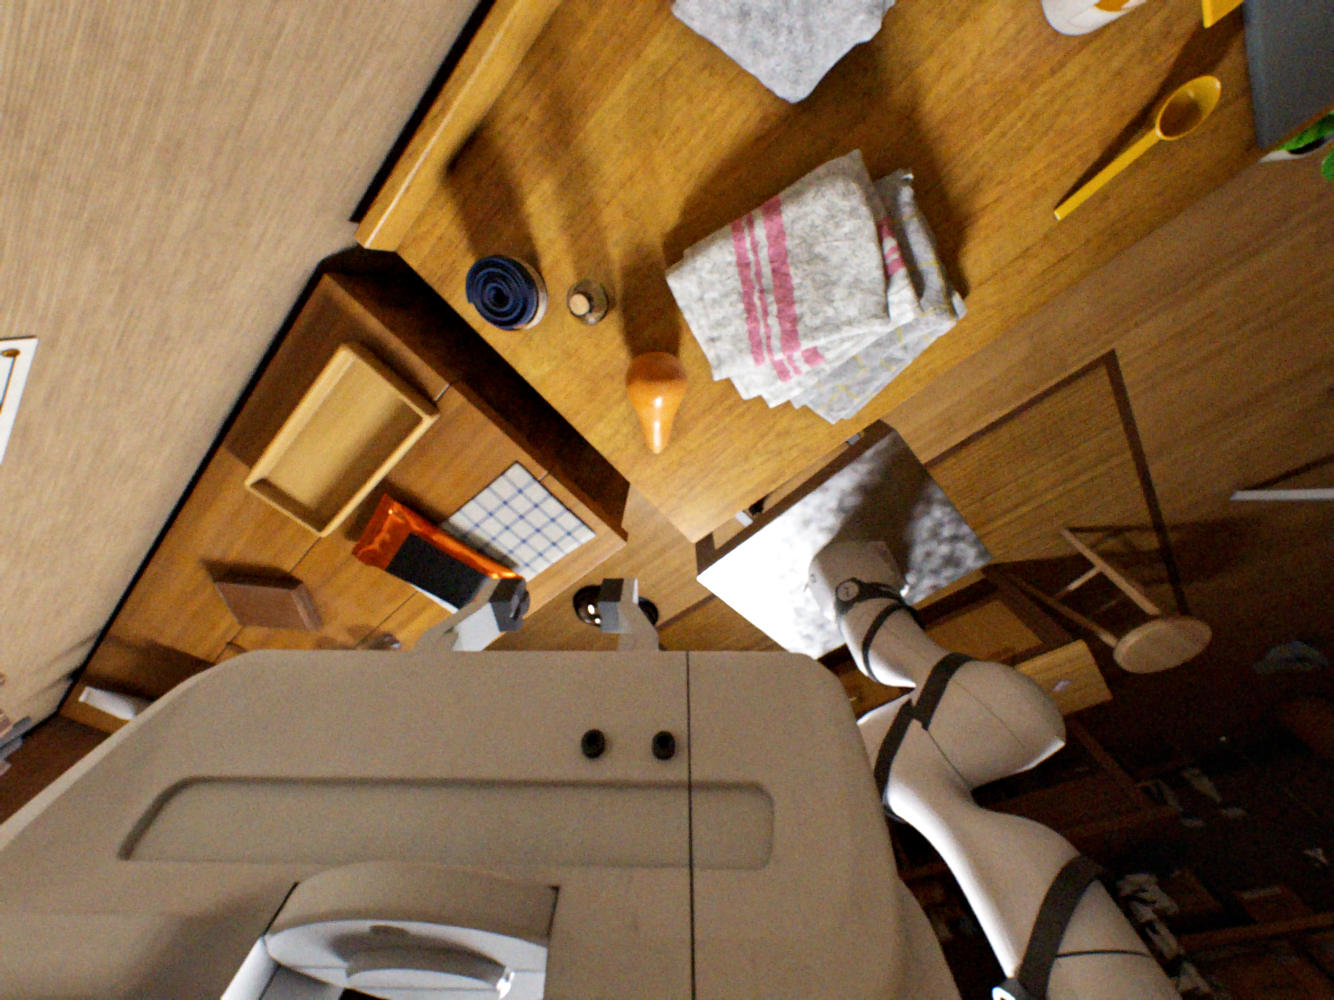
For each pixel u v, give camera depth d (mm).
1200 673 1974
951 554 763
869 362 410
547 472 463
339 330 387
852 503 709
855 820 84
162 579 555
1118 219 374
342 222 347
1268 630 1817
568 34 318
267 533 512
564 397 467
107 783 90
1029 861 350
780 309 366
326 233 343
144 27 173
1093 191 357
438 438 442
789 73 312
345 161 302
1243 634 1832
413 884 66
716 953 68
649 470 514
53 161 183
